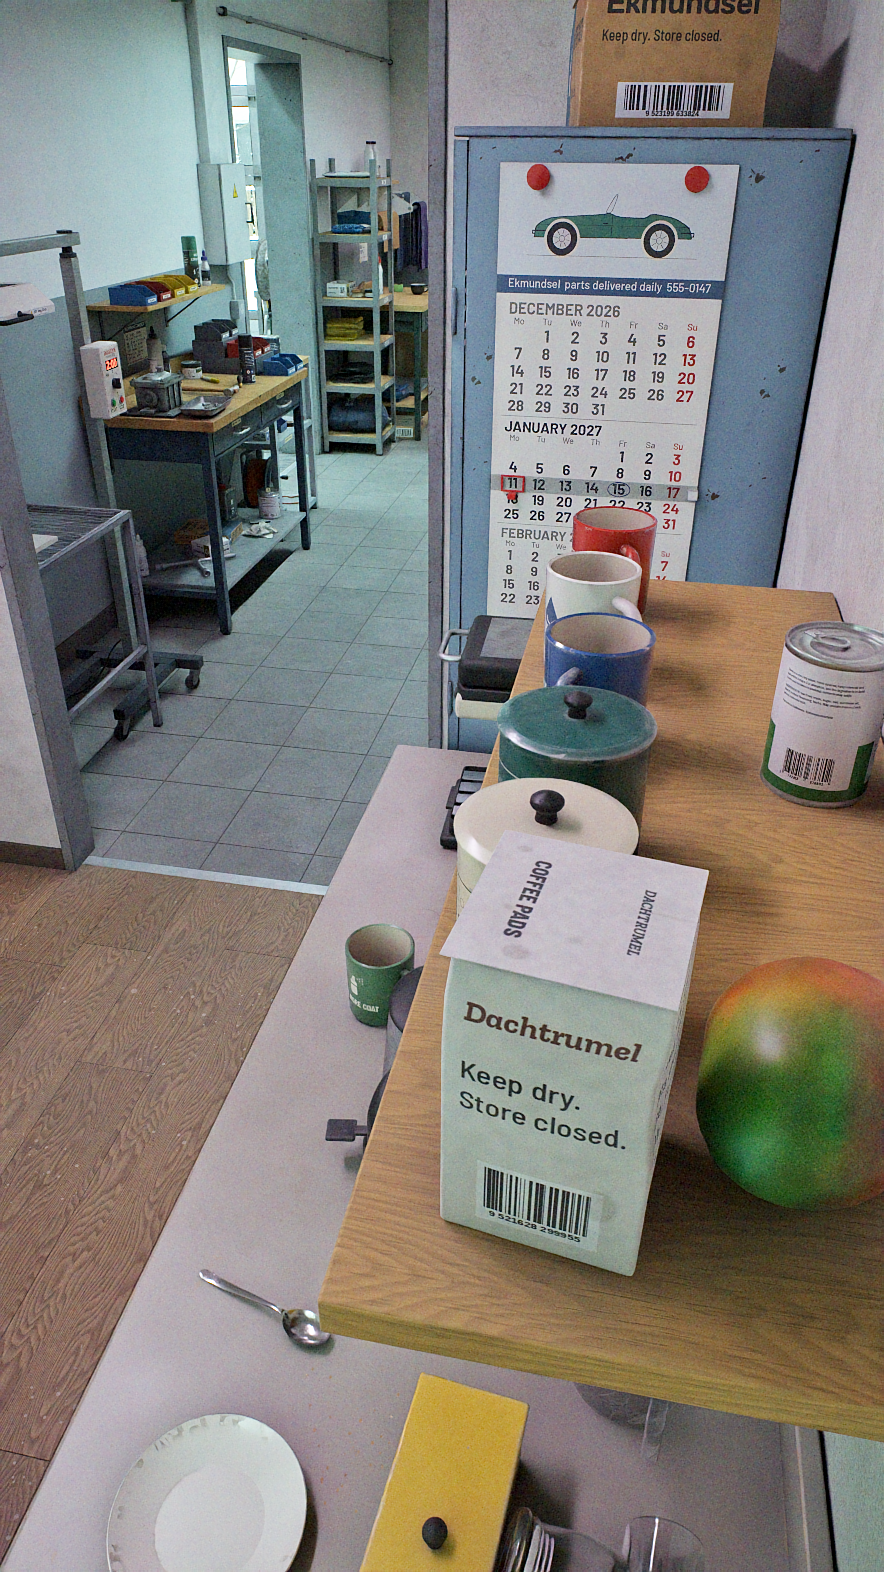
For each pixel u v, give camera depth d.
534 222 1.371
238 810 3.261
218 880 2.945
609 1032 0.362
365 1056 1.173
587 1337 0.404
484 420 1.517
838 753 0.708
